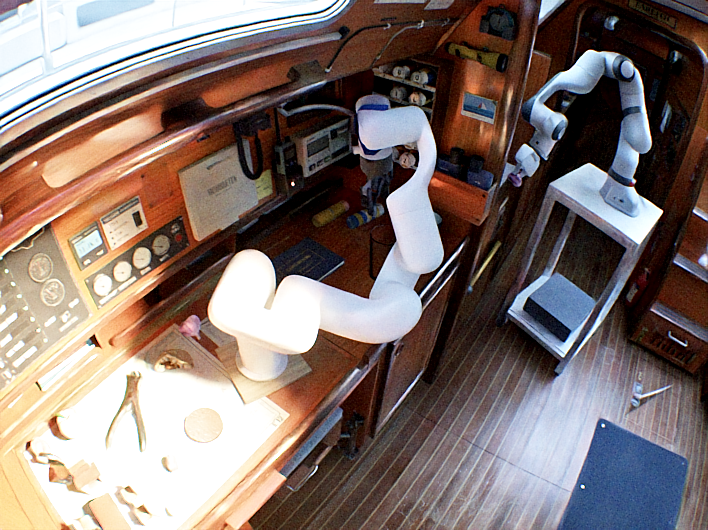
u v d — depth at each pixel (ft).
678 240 6.046
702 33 4.642
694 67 5.898
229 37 1.487
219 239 3.424
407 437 5.619
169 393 2.862
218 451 2.573
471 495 4.933
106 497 1.952
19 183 1.090
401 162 3.960
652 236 7.504
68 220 2.178
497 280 8.293
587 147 14.702
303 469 4.015
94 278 2.476
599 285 8.432
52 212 1.177
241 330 2.324
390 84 4.066
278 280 3.833
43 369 2.181
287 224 4.568
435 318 4.916
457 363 6.686
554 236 9.678
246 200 3.460
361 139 2.661
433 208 4.657
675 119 7.229
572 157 13.625
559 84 4.400
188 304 3.567
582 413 5.955
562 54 6.824
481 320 7.443
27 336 2.043
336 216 4.628
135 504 2.119
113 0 5.844
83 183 1.275
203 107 1.712
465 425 5.807
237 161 3.214
